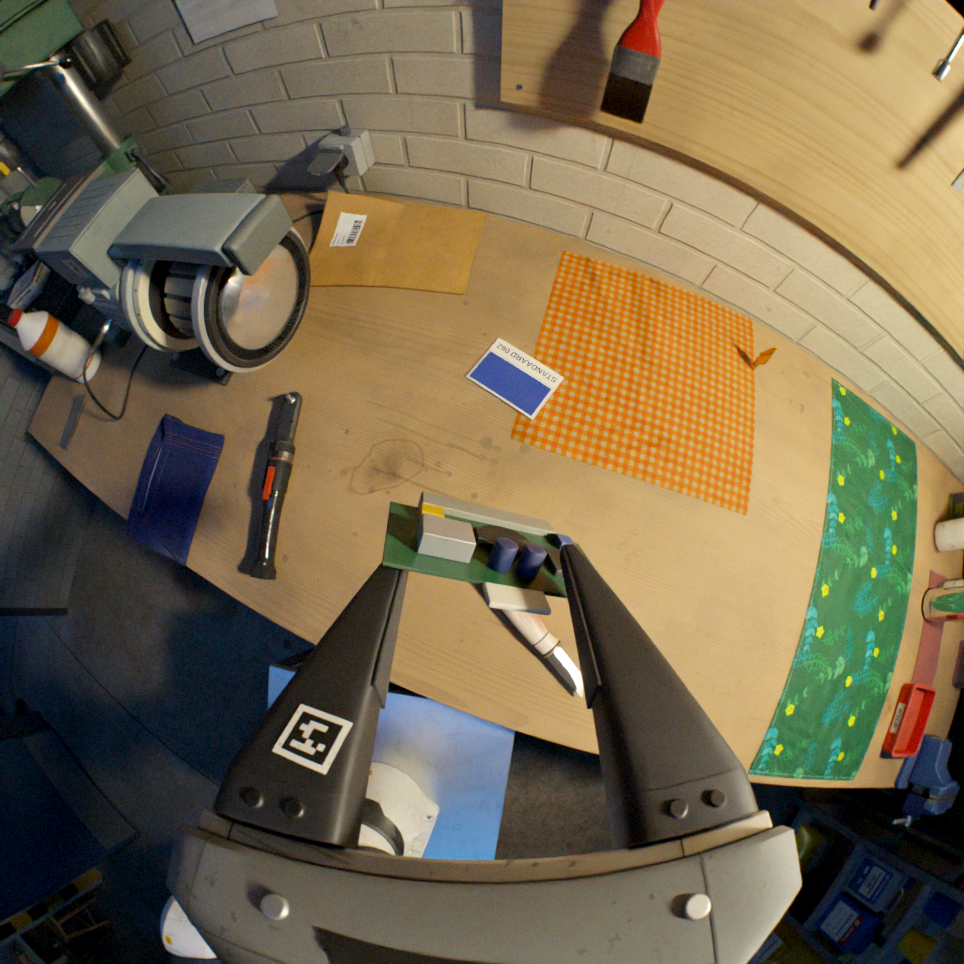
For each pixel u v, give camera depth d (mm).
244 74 344
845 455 498
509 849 1133
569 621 463
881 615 438
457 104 390
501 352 532
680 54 207
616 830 67
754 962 576
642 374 526
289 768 71
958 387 334
